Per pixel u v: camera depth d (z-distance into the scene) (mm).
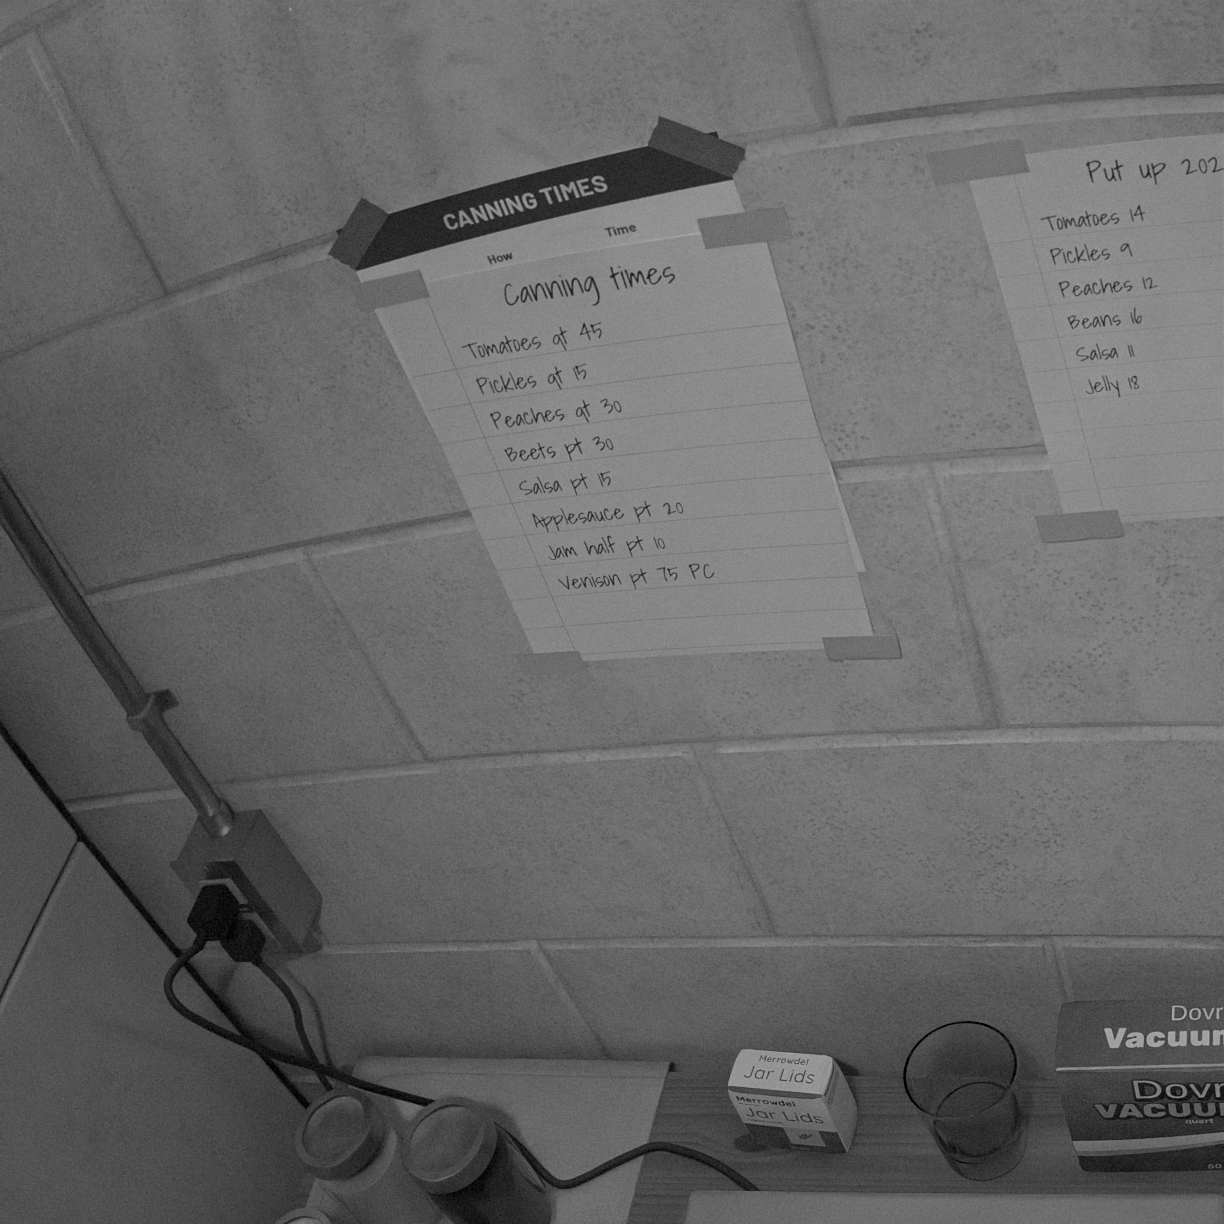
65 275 719
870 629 902
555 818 1092
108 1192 1171
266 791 1109
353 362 773
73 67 598
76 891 1124
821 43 598
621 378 770
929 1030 1243
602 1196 1257
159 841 1181
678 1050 1325
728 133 641
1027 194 650
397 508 864
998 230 669
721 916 1160
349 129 644
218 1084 1314
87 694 1035
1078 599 862
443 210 685
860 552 856
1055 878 1067
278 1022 1395
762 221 679
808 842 1076
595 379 771
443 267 716
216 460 839
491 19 591
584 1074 1327
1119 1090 1086
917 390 759
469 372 773
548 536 870
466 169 665
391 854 1154
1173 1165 1160
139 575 928
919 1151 1222
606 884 1148
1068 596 862
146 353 770
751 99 625
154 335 758
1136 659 893
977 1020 1221
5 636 987
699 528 853
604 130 644
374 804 1106
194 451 834
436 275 720
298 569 913
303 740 1055
